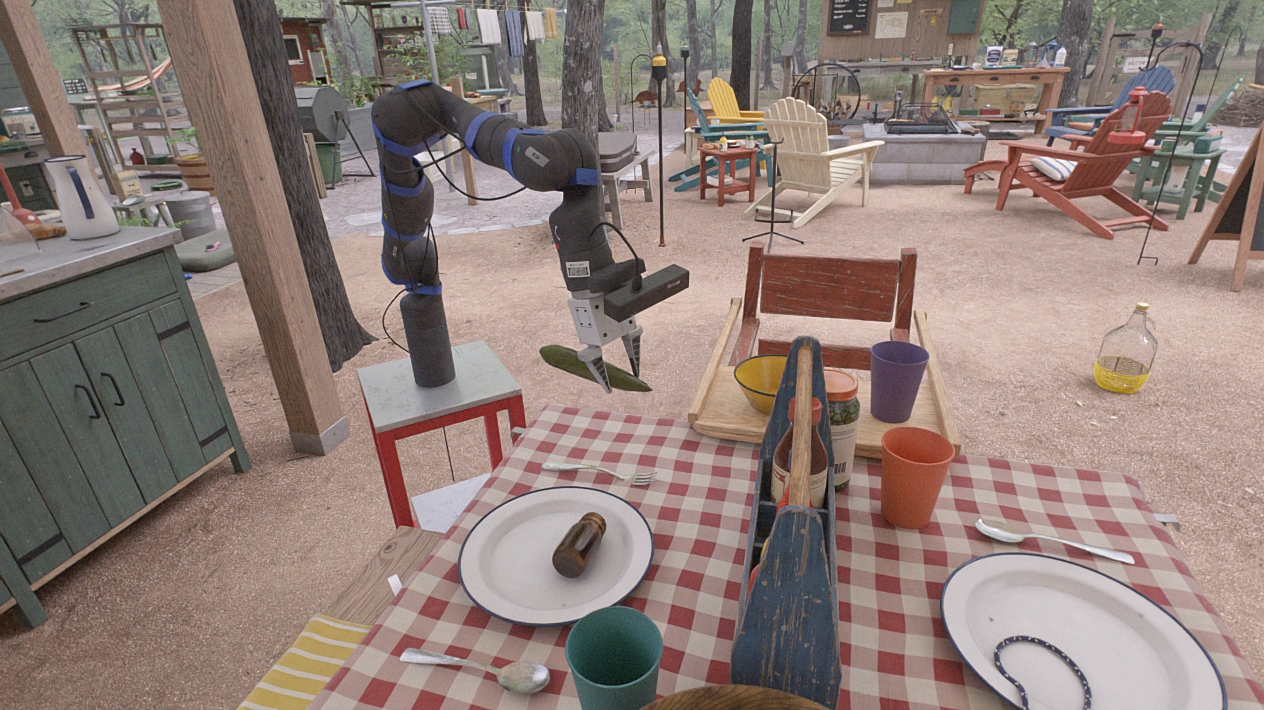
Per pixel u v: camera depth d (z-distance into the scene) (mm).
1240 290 3514
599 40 4290
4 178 1991
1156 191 4936
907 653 724
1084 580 783
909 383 1056
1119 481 966
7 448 1667
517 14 8086
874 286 1469
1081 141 5065
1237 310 3308
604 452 1099
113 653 1685
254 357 3292
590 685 576
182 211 5232
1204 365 2810
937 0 9482
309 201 2933
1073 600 775
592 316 885
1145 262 4000
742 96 10227
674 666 721
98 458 1885
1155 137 5189
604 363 958
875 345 1107
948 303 3547
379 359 3209
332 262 3097
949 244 4486
